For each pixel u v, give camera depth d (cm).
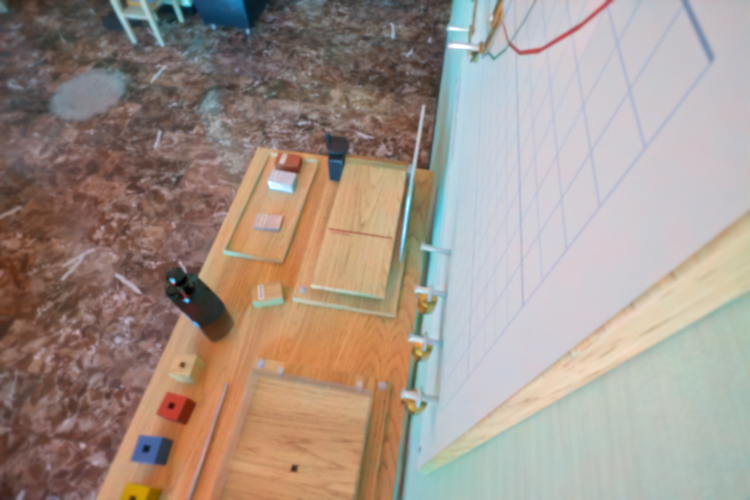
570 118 13.4
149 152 228.2
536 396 14.0
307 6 313.8
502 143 24.1
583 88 12.7
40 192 211.9
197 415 79.2
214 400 80.7
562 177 13.3
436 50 284.1
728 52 6.6
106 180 216.7
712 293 7.2
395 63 275.4
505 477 18.7
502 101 26.2
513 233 18.4
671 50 8.2
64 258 190.6
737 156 6.1
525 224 16.7
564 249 12.2
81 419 153.0
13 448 147.5
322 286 86.9
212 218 204.0
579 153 12.2
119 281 184.4
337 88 260.4
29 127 238.1
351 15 307.5
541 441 15.3
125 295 180.7
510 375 15.6
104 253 192.3
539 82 17.9
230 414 79.3
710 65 7.0
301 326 89.2
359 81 264.5
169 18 302.6
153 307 177.8
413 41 289.7
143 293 181.3
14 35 288.6
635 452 9.7
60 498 139.4
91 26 295.8
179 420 75.2
